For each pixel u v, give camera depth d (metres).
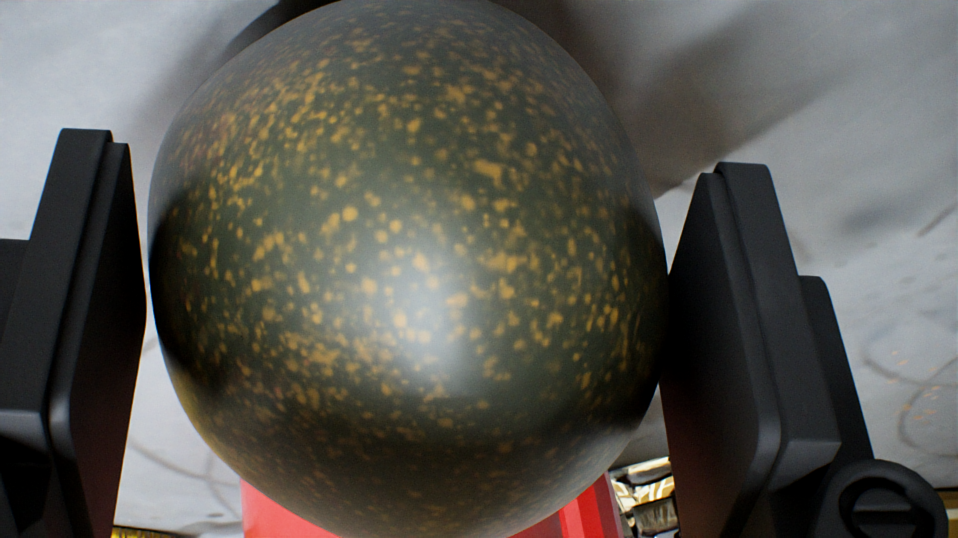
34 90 0.177
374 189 0.123
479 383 0.125
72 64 0.174
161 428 0.285
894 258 0.268
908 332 0.305
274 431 0.135
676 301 0.153
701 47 0.193
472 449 0.129
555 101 0.133
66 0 0.163
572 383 0.129
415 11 0.138
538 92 0.132
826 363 0.134
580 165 0.130
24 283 0.121
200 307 0.135
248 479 0.148
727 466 0.129
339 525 0.145
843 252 0.261
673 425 0.152
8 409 0.111
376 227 0.123
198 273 0.135
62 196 0.129
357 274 0.123
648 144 0.215
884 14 0.192
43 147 0.189
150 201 0.150
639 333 0.137
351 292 0.123
